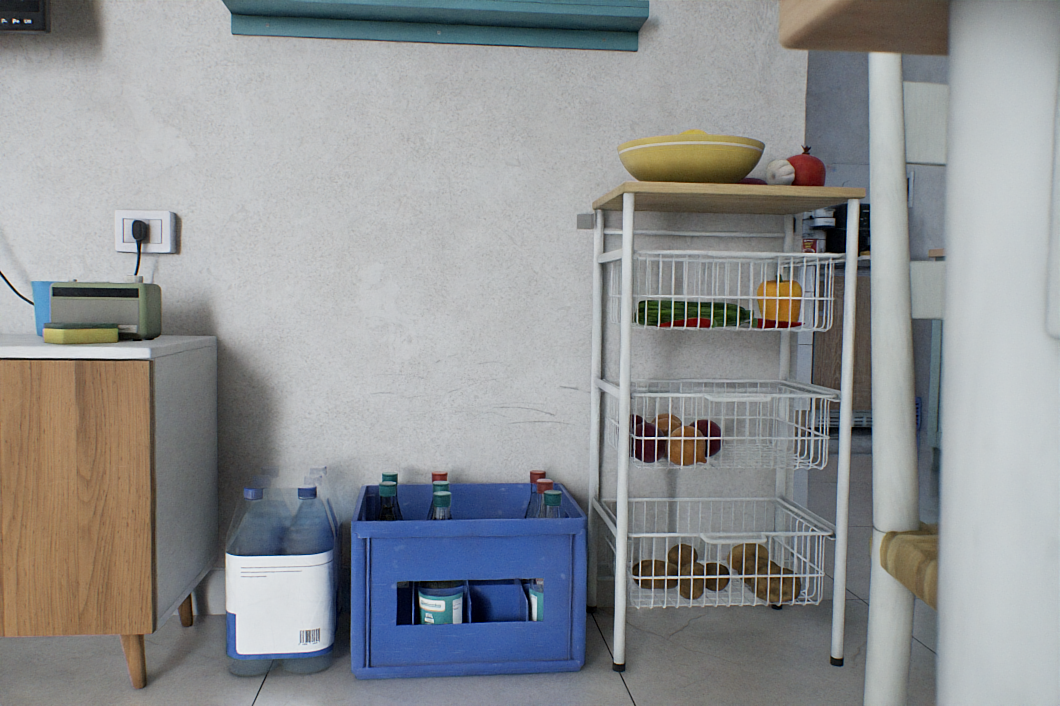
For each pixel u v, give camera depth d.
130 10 1.698
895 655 0.730
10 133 1.691
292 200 1.748
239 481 1.772
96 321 1.502
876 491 0.734
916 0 0.241
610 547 1.804
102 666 1.519
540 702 1.408
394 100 1.755
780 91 1.827
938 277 0.758
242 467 1.771
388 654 1.481
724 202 1.607
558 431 1.827
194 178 1.728
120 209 1.719
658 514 1.858
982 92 0.225
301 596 1.484
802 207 1.672
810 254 1.528
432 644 1.489
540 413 1.821
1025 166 0.217
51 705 1.374
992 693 0.228
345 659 1.563
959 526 0.236
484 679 1.490
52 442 1.341
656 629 1.727
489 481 1.820
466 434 1.809
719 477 1.865
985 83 0.224
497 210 1.787
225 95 1.724
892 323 0.731
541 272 1.803
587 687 1.465
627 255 1.486
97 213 1.715
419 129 1.763
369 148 1.756
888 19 0.257
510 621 1.599
